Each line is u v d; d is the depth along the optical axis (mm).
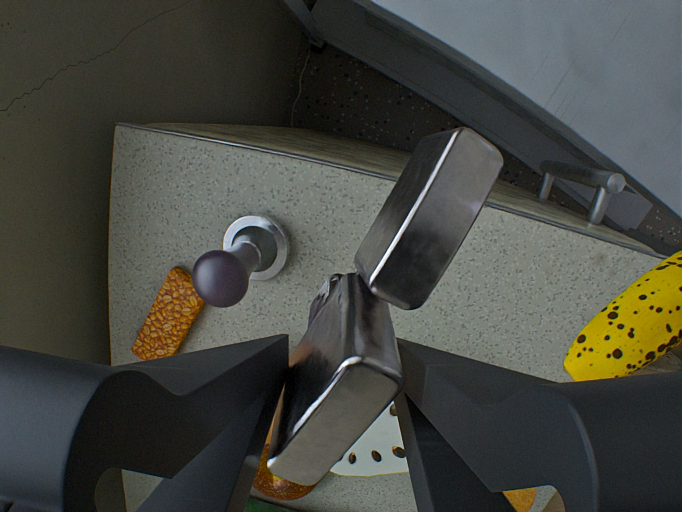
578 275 319
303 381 84
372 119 1097
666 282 145
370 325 77
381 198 321
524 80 391
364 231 331
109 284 381
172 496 61
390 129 1100
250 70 768
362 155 468
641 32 355
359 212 327
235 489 64
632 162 400
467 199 74
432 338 354
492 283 332
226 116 724
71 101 335
